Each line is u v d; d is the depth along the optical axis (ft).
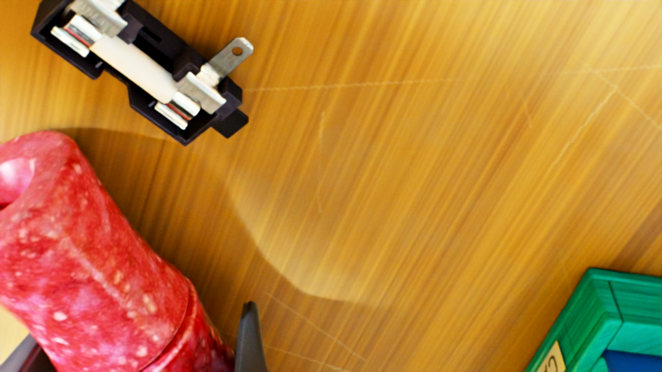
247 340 0.694
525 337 0.835
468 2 0.603
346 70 0.633
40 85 0.626
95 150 0.666
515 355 0.851
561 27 0.620
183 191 0.696
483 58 0.633
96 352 0.644
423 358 0.846
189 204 0.705
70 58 0.573
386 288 0.781
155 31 0.586
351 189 0.705
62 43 0.574
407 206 0.720
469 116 0.665
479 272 0.775
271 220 0.721
